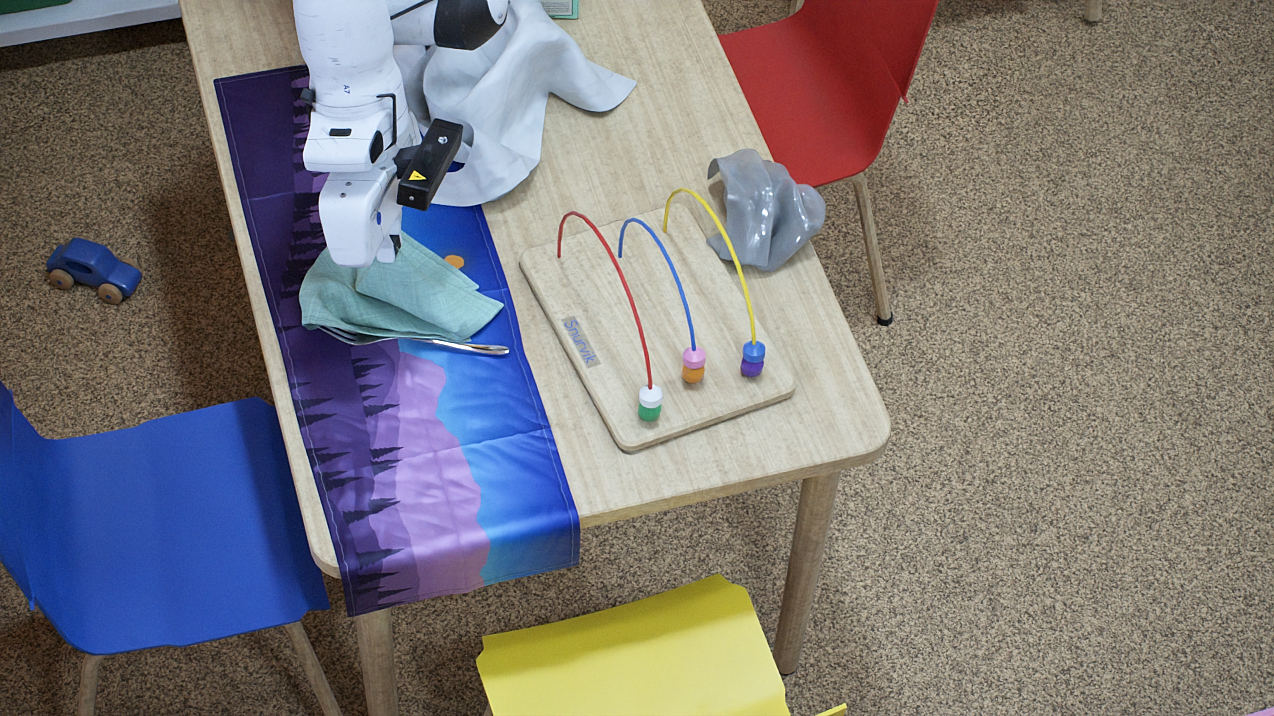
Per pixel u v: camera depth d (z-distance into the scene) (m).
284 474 2.351
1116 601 2.666
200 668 2.546
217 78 2.427
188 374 2.814
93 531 2.294
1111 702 2.577
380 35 1.966
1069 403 2.854
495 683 2.193
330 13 1.934
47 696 2.514
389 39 1.981
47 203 2.986
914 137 3.145
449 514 2.077
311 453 2.114
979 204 3.069
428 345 2.204
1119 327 2.940
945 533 2.716
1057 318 2.944
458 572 2.080
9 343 2.832
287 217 2.303
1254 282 3.002
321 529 2.061
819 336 2.238
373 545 2.050
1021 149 3.141
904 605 2.647
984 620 2.639
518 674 2.203
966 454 2.794
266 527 2.303
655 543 2.686
